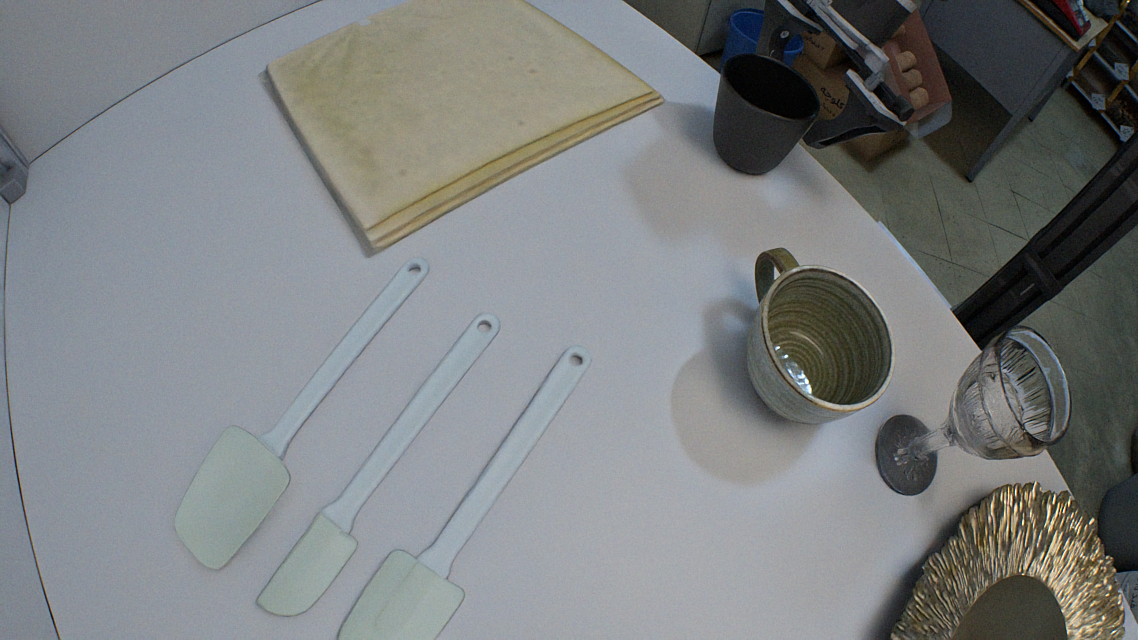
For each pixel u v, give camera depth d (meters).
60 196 0.410
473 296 0.382
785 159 0.469
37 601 0.232
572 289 0.389
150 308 0.360
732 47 1.536
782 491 0.329
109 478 0.295
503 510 0.317
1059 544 0.288
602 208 0.424
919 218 1.527
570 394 0.353
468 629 0.281
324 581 0.278
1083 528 0.287
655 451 0.339
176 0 0.438
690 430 0.346
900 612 0.288
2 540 0.228
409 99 0.449
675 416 0.350
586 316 0.380
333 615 0.277
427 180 0.406
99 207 0.405
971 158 1.733
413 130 0.430
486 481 0.317
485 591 0.293
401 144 0.423
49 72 0.381
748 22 1.590
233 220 0.402
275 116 0.460
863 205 1.522
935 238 1.494
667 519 0.319
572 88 0.465
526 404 0.349
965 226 1.540
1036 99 1.317
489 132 0.433
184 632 0.256
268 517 0.301
